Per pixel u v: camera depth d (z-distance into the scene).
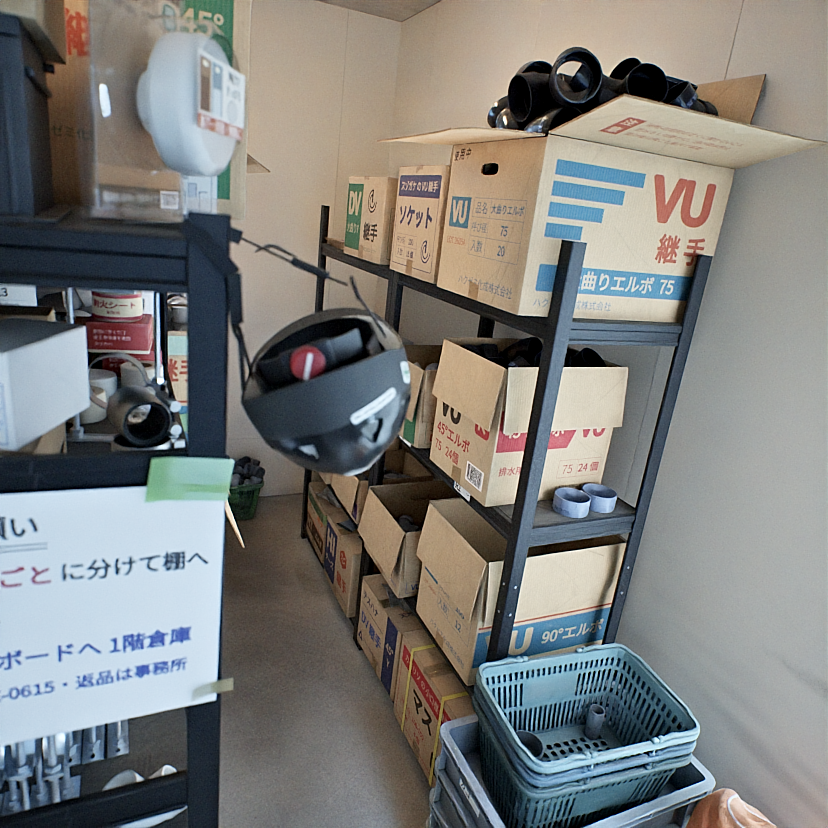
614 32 1.935
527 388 1.585
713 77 1.620
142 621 0.698
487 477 1.653
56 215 0.612
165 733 1.083
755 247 1.528
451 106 2.887
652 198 1.447
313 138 3.373
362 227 2.382
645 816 1.458
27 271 0.553
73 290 1.626
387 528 2.189
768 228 1.496
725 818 1.276
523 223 1.379
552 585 1.764
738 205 1.566
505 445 1.629
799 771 1.466
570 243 1.349
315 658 2.611
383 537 2.207
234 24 0.957
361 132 3.464
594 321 1.459
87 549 0.646
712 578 1.669
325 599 3.005
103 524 0.645
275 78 3.203
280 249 0.663
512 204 1.416
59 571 0.642
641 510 1.725
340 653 2.657
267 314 3.584
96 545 0.649
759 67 1.504
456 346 1.769
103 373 1.188
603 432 1.765
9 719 0.670
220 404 0.655
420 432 2.004
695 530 1.715
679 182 1.462
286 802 1.977
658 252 1.505
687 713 1.492
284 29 3.147
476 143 1.558
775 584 1.507
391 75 3.430
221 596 0.731
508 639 1.676
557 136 1.307
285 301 3.601
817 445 1.405
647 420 1.860
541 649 1.860
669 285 1.554
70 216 0.691
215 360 0.638
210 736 0.791
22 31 0.538
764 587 1.533
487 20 2.588
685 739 1.421
